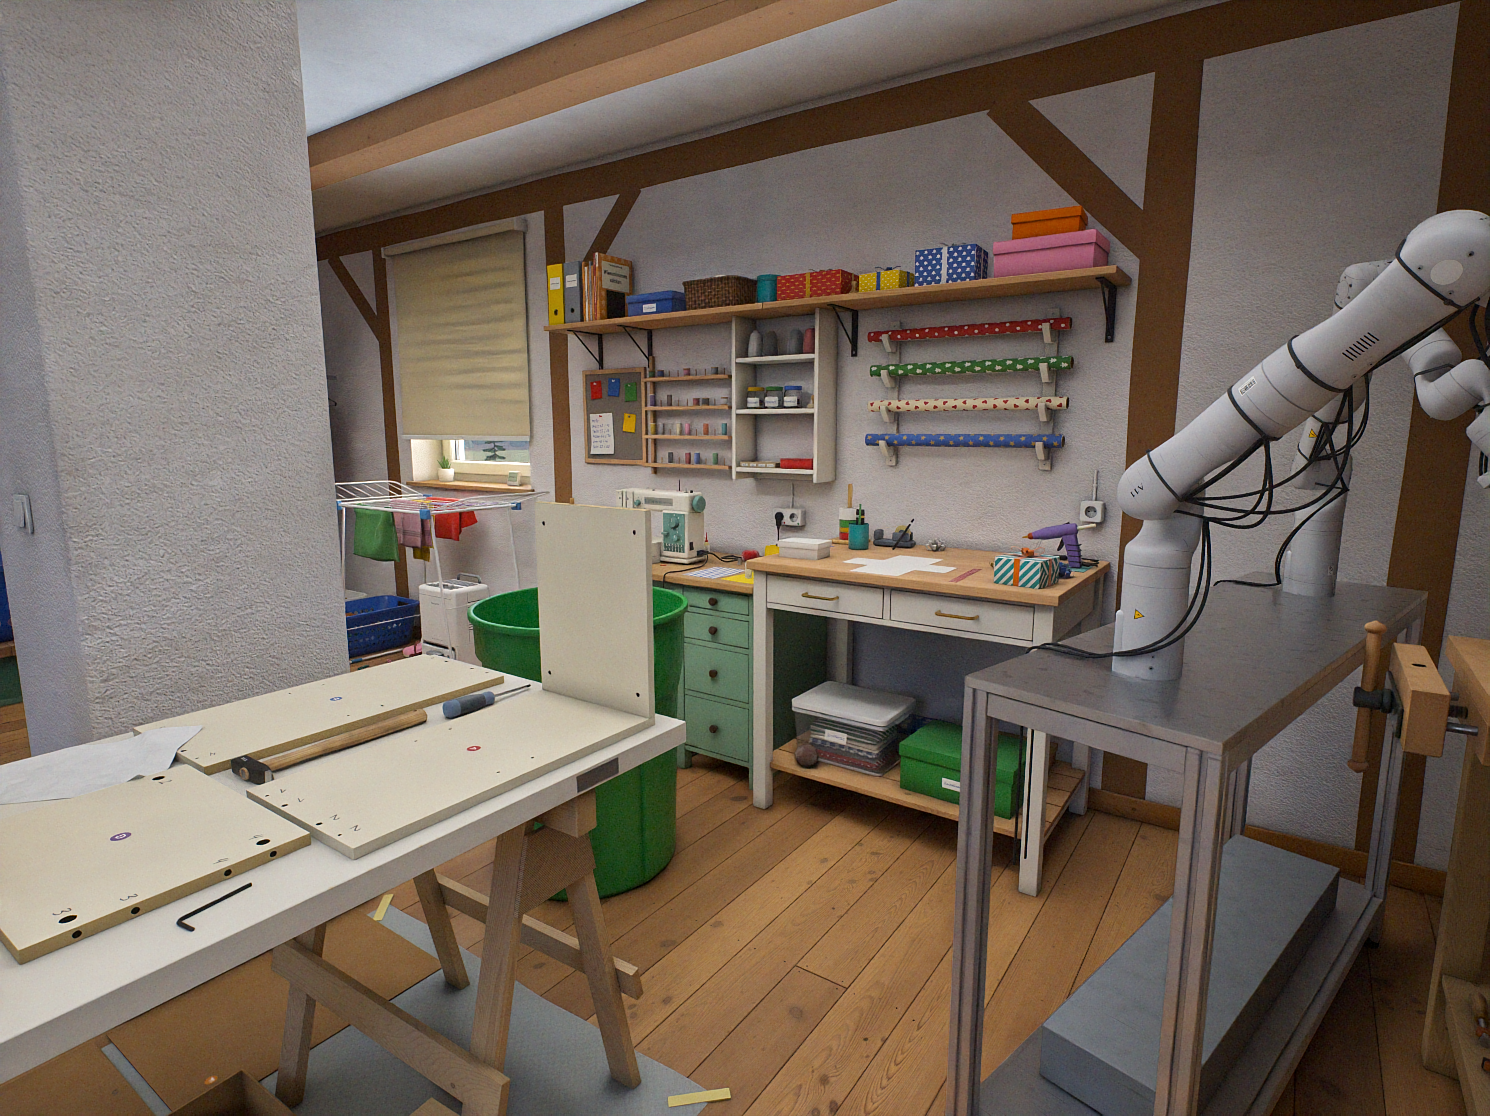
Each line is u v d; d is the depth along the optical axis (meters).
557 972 1.901
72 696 1.706
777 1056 1.648
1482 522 2.069
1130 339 2.480
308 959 1.496
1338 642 1.415
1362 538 2.215
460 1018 1.748
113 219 1.608
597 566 1.427
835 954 1.967
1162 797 2.598
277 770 1.226
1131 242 2.443
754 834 2.550
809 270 3.082
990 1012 1.772
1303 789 2.372
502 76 2.653
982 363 2.672
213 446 1.791
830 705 2.699
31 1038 0.700
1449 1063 1.592
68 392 1.574
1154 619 1.188
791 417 3.212
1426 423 2.106
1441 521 2.114
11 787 1.164
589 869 1.380
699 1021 1.744
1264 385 1.007
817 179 3.013
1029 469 2.705
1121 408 2.520
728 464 3.420
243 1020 1.737
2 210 1.562
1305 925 1.708
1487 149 1.975
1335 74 2.122
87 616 1.631
